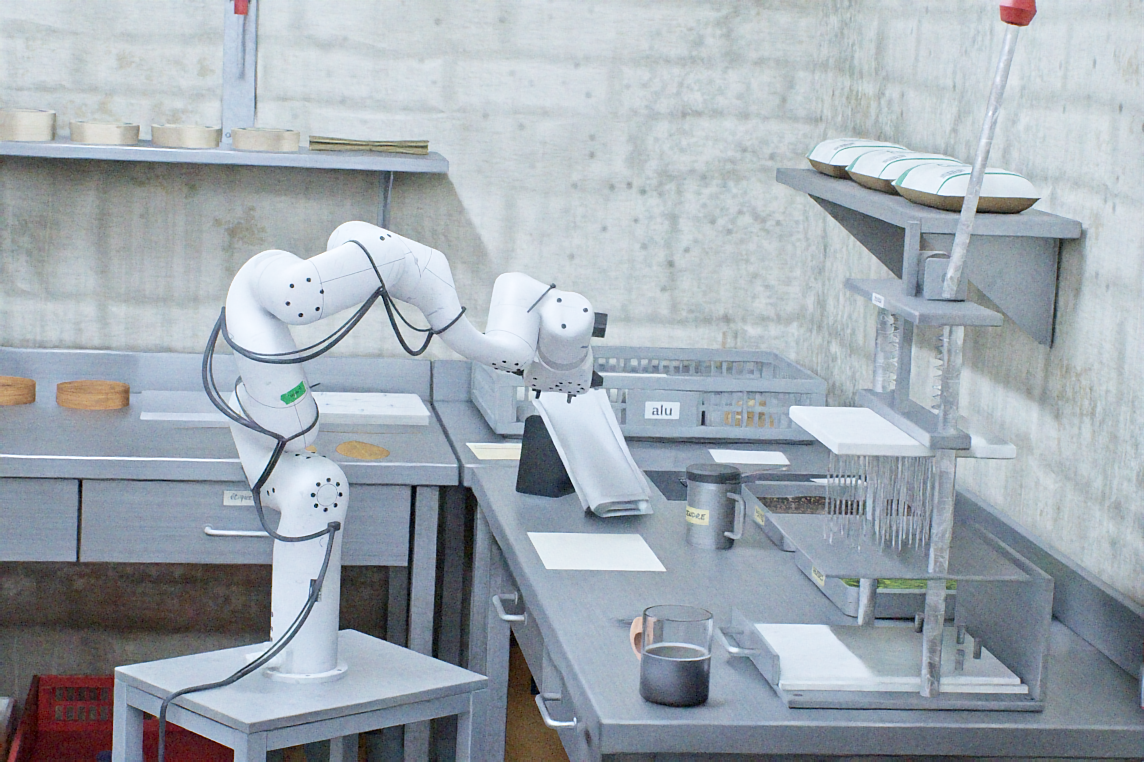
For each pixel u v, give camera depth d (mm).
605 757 3021
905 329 2997
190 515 4273
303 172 4861
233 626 4981
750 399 4760
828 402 4804
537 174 4923
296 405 3526
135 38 4781
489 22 4864
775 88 4960
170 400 4719
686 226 4980
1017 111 3714
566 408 3980
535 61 4886
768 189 4987
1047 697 2989
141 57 4787
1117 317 3265
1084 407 3374
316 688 3562
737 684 2975
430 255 3571
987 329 3803
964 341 3921
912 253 2985
